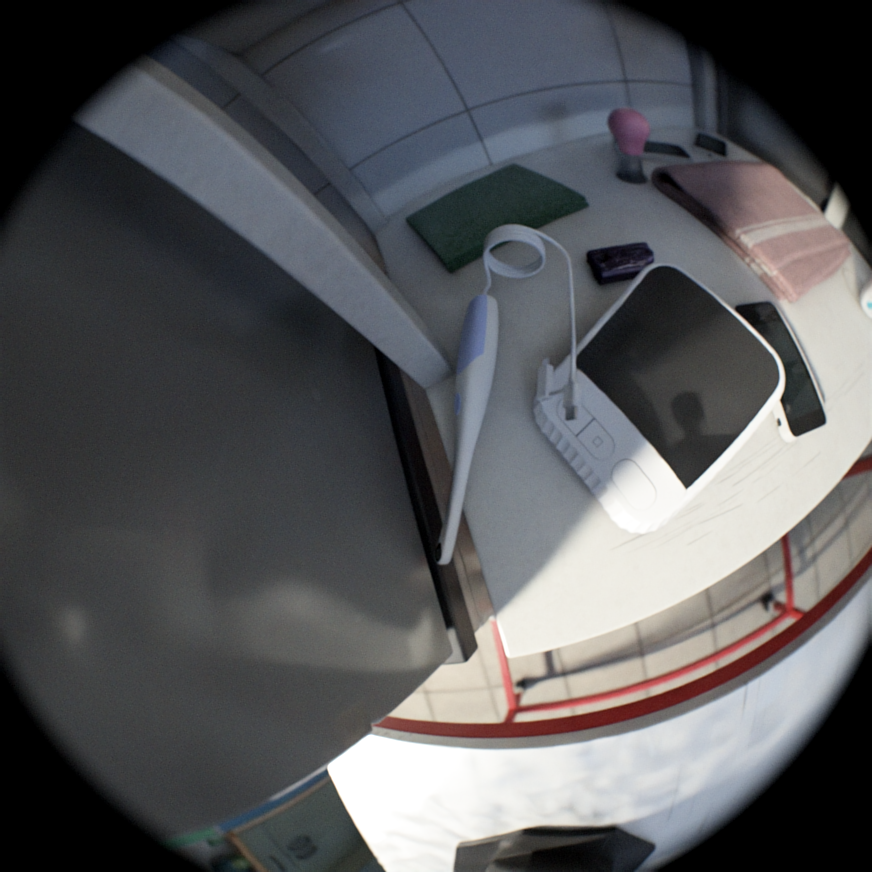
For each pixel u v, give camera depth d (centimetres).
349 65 12.8
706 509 12.7
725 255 13.8
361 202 30.8
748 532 10.6
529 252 23.2
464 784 12.5
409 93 18.4
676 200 16.4
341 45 9.6
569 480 17.6
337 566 12.3
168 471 6.9
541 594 16.4
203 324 9.8
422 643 14.9
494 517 19.2
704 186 12.9
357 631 11.3
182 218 8.9
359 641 11.1
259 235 9.0
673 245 16.6
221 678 5.3
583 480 16.4
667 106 13.4
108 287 5.3
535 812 9.0
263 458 11.0
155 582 5.1
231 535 8.3
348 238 12.1
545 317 21.0
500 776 11.9
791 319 9.9
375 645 11.7
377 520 16.8
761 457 11.1
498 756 12.8
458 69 15.2
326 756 6.1
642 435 13.1
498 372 21.7
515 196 24.3
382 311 15.4
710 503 12.7
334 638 10.0
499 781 11.7
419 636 15.0
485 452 20.6
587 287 19.9
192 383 8.7
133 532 5.1
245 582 7.9
